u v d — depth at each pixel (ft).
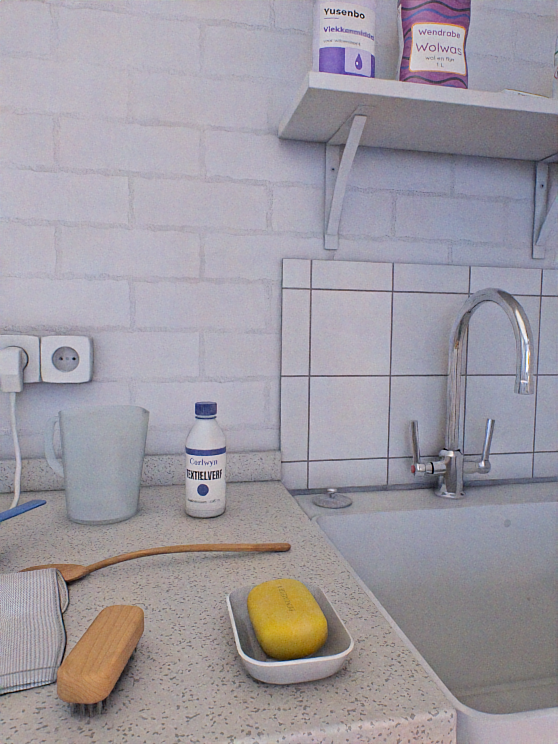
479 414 3.360
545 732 1.363
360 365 3.175
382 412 3.225
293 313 3.068
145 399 2.963
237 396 3.067
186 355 2.991
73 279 2.841
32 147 2.754
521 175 3.332
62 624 1.544
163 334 2.957
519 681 3.063
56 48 2.743
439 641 2.957
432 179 3.213
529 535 3.063
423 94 2.471
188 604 1.686
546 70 3.314
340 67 2.615
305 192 3.061
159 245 2.918
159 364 2.964
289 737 1.148
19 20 2.699
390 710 1.225
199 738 1.134
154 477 2.945
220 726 1.169
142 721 1.181
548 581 3.093
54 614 1.592
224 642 1.484
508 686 3.037
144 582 1.829
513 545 3.043
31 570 1.850
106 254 2.865
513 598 3.048
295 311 3.070
